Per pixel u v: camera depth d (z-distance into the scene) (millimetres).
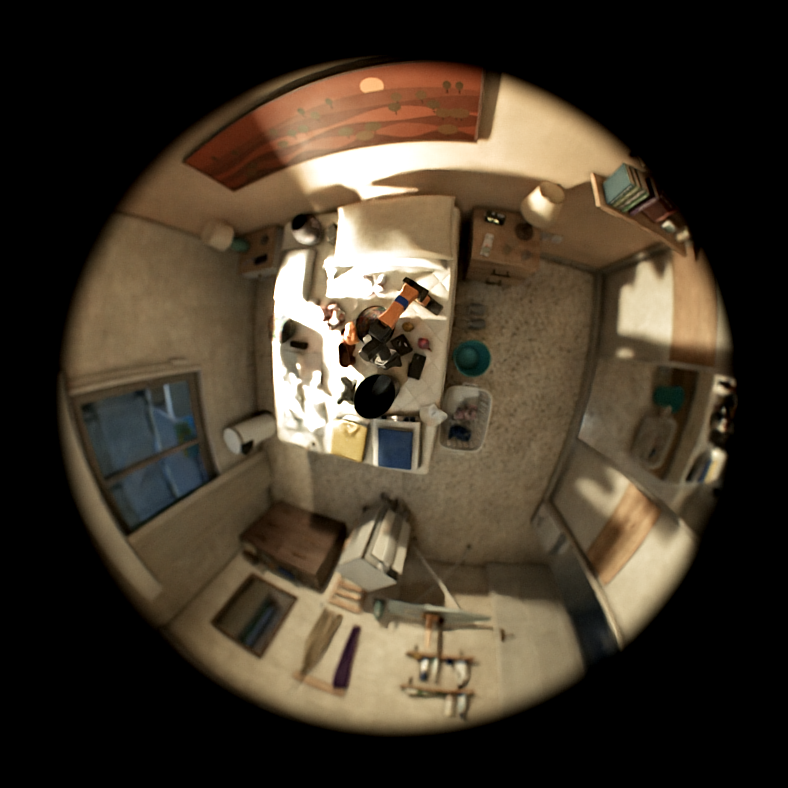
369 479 2190
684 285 443
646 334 815
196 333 1400
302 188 858
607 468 1087
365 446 1402
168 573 948
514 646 1062
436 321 1152
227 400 1879
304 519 2360
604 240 814
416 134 488
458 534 2140
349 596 1711
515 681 694
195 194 632
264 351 2112
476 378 1721
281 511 2404
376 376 1155
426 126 439
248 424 1927
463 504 2029
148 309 908
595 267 1173
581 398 1508
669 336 626
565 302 1395
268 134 405
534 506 1867
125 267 614
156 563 813
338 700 643
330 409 1428
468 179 743
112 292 580
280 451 2396
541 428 1685
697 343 426
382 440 1235
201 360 1505
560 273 1344
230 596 1349
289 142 483
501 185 726
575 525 1251
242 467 2022
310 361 1372
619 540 765
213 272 1398
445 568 2224
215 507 1594
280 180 753
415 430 1212
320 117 378
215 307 1536
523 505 1891
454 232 1004
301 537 2072
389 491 2175
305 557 1818
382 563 1390
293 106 295
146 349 964
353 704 626
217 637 849
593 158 326
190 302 1264
